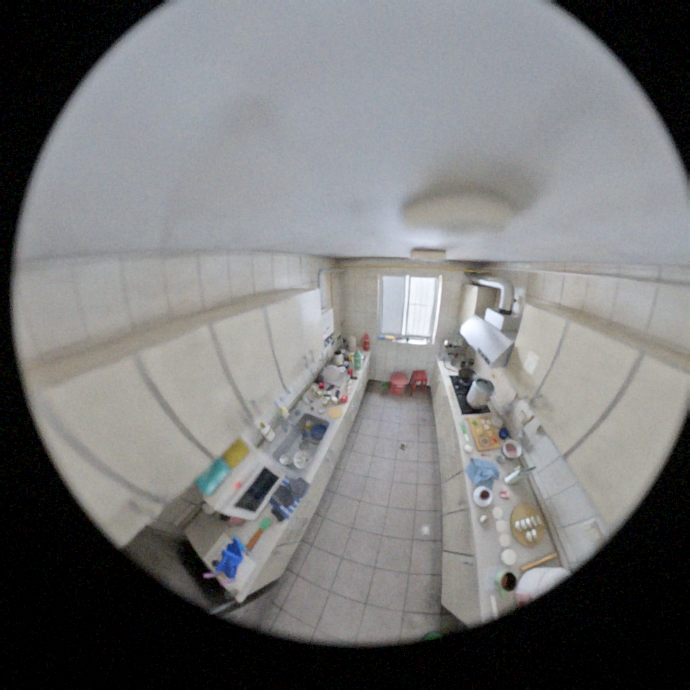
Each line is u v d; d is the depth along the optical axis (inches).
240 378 20.24
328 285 83.55
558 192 2.85
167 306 13.46
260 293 38.79
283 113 2.48
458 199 8.00
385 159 5.86
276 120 2.70
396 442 53.39
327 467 32.23
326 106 2.56
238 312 22.21
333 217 16.02
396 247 42.33
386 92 2.00
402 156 5.45
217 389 15.05
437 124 2.97
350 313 102.01
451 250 38.79
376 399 86.95
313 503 18.84
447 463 29.92
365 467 40.51
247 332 23.32
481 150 3.48
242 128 2.47
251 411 20.74
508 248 21.66
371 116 3.10
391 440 54.99
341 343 106.42
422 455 43.18
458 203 8.25
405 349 95.34
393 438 56.12
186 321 14.84
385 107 2.64
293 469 26.21
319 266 72.59
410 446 49.70
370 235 26.66
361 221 18.15
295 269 54.74
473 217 8.23
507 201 6.69
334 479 33.91
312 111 2.69
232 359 19.31
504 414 29.30
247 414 19.56
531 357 20.59
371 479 34.31
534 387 16.61
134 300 7.15
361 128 3.76
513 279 41.43
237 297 30.89
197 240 13.85
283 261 47.74
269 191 8.10
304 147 4.62
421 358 93.11
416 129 3.50
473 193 7.25
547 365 14.83
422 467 36.81
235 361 19.87
